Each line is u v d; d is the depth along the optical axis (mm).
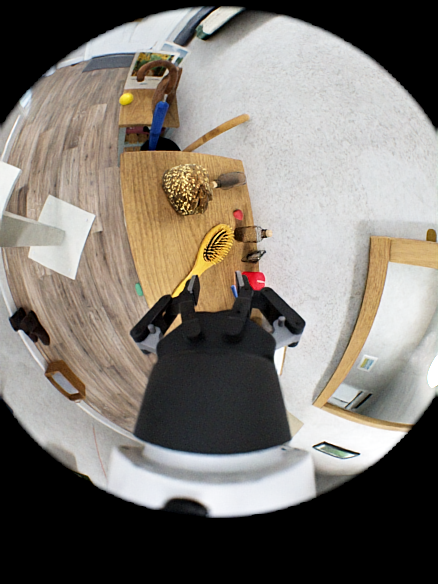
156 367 55
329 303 278
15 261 328
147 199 242
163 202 261
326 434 228
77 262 675
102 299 802
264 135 279
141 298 972
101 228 766
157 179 247
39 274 490
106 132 612
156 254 266
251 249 412
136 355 949
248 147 333
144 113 411
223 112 337
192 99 414
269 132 265
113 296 850
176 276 293
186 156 272
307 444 318
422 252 70
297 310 362
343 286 243
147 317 112
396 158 70
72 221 623
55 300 574
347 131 127
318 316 308
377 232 159
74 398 440
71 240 635
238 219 374
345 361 221
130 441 620
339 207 213
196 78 327
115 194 786
